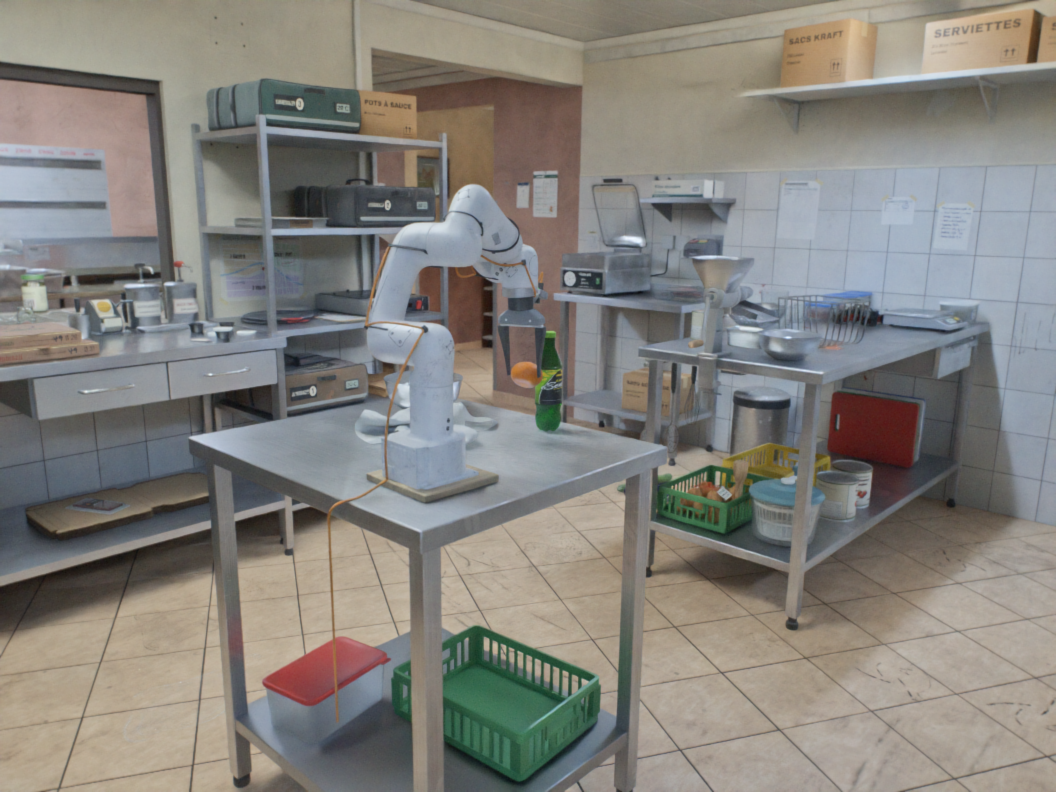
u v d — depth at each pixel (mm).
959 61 3519
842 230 4272
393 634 2780
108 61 3235
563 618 2902
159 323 3402
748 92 4140
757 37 4384
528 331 5890
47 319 3599
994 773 2119
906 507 4045
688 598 3063
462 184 8099
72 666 2569
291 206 3906
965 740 2251
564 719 1974
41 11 3045
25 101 5317
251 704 2041
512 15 4477
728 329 3064
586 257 4836
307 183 3948
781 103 4390
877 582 3215
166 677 2510
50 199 5509
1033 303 3741
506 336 1826
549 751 1834
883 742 2238
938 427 4101
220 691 2441
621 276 4865
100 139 5674
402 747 1884
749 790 2046
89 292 5004
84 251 5342
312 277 4049
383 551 3454
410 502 1455
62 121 5488
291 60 3789
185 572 3235
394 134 3739
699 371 2862
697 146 4763
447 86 6062
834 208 4283
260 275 3846
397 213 3701
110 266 5472
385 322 1484
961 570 3332
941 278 3987
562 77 5101
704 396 4985
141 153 5882
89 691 2434
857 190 4190
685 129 4799
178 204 3520
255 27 3641
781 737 2255
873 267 4195
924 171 3965
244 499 3346
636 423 5362
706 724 2309
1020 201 3714
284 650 2671
